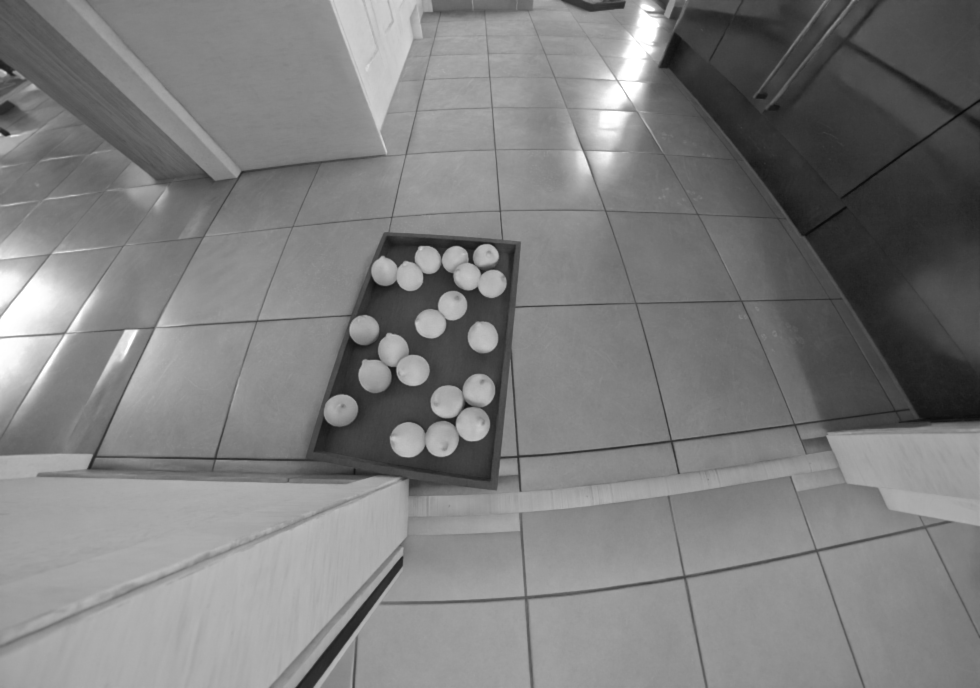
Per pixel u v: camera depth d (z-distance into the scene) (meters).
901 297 0.529
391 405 0.517
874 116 0.507
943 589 0.382
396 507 0.396
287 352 0.565
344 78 0.636
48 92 0.558
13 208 0.794
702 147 0.924
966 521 0.343
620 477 0.474
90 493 0.274
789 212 0.761
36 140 1.007
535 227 0.718
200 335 0.579
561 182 0.802
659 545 0.426
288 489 0.347
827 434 0.500
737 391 0.540
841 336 0.599
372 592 0.296
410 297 0.616
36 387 0.514
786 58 0.644
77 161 0.913
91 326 0.585
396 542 0.381
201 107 0.644
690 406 0.527
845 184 0.578
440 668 0.355
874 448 0.418
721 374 0.556
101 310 0.605
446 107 0.998
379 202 0.759
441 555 0.420
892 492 0.432
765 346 0.584
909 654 0.348
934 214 0.438
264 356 0.560
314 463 0.474
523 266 0.663
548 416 0.520
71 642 0.072
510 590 0.401
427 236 0.648
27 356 0.547
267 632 0.149
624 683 0.348
